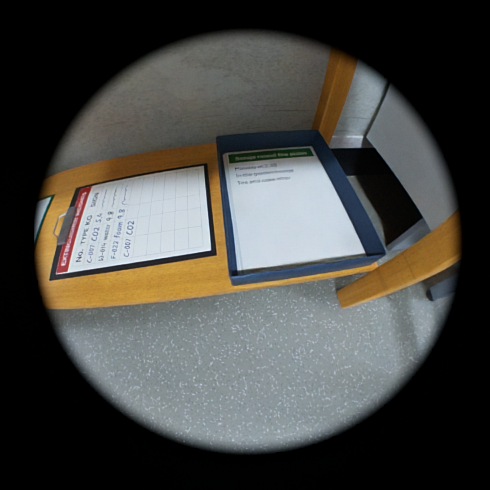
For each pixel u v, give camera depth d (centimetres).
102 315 42.2
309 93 41.7
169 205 35.1
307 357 38.5
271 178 38.0
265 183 37.4
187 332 41.0
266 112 45.1
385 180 64.1
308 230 32.1
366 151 59.1
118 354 38.2
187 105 40.8
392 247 48.8
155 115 41.3
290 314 42.9
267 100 42.4
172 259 30.0
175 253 30.4
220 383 36.2
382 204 58.6
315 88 40.7
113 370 36.4
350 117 48.2
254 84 38.8
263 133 39.9
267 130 49.7
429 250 19.7
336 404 33.7
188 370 37.3
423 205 37.3
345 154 59.6
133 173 40.4
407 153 39.0
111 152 47.2
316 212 33.9
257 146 42.7
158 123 43.2
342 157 60.6
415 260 22.0
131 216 34.0
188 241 31.4
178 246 31.0
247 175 38.4
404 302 43.5
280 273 25.5
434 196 34.0
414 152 36.9
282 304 44.0
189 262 30.1
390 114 40.8
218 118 44.9
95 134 41.5
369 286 32.2
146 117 41.3
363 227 30.4
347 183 33.1
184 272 29.3
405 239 44.3
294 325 41.7
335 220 33.1
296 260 29.4
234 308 43.6
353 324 41.5
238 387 35.8
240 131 48.9
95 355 37.6
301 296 44.9
